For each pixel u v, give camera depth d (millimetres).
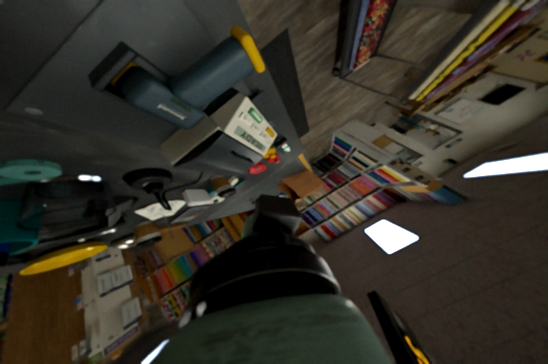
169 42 149
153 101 129
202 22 152
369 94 2271
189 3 137
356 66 1180
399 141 3944
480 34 604
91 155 206
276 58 936
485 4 517
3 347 808
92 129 177
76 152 192
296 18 806
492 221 1471
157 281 2667
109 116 175
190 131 227
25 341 840
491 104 3499
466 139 3480
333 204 3805
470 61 707
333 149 3963
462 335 868
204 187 480
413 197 2820
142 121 200
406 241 1943
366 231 2940
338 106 2045
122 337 908
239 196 801
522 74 3327
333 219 3729
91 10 114
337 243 3247
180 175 355
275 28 793
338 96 1803
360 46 1019
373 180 3648
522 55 3117
